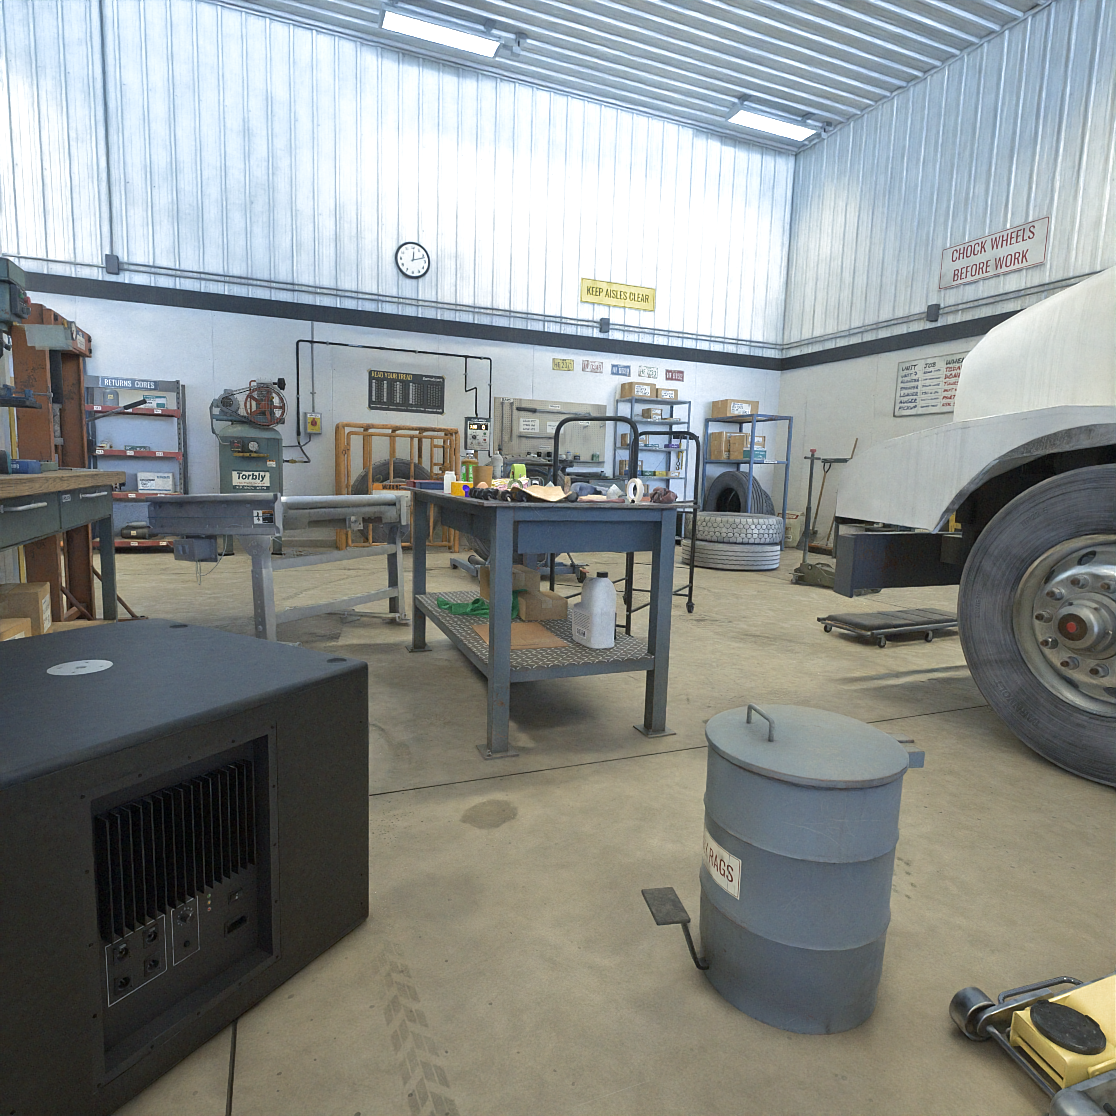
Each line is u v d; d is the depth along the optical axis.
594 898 1.569
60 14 6.547
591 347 9.024
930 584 3.583
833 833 1.149
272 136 7.359
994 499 3.306
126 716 1.054
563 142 8.565
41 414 3.156
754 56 7.666
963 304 7.512
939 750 2.505
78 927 0.941
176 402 6.887
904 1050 1.176
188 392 7.358
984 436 2.513
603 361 9.137
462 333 8.363
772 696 3.064
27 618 2.456
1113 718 2.211
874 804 1.158
